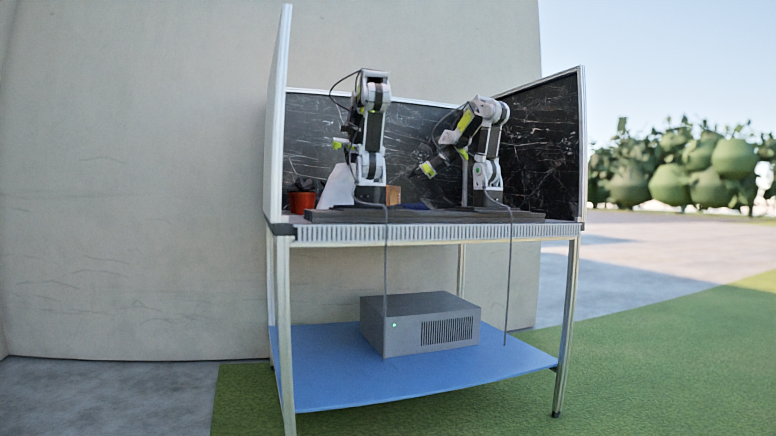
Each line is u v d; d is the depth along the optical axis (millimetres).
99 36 1535
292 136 1817
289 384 1006
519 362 1418
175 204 1738
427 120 2060
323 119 1865
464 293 2325
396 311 1547
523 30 2405
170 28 1668
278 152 967
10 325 1416
